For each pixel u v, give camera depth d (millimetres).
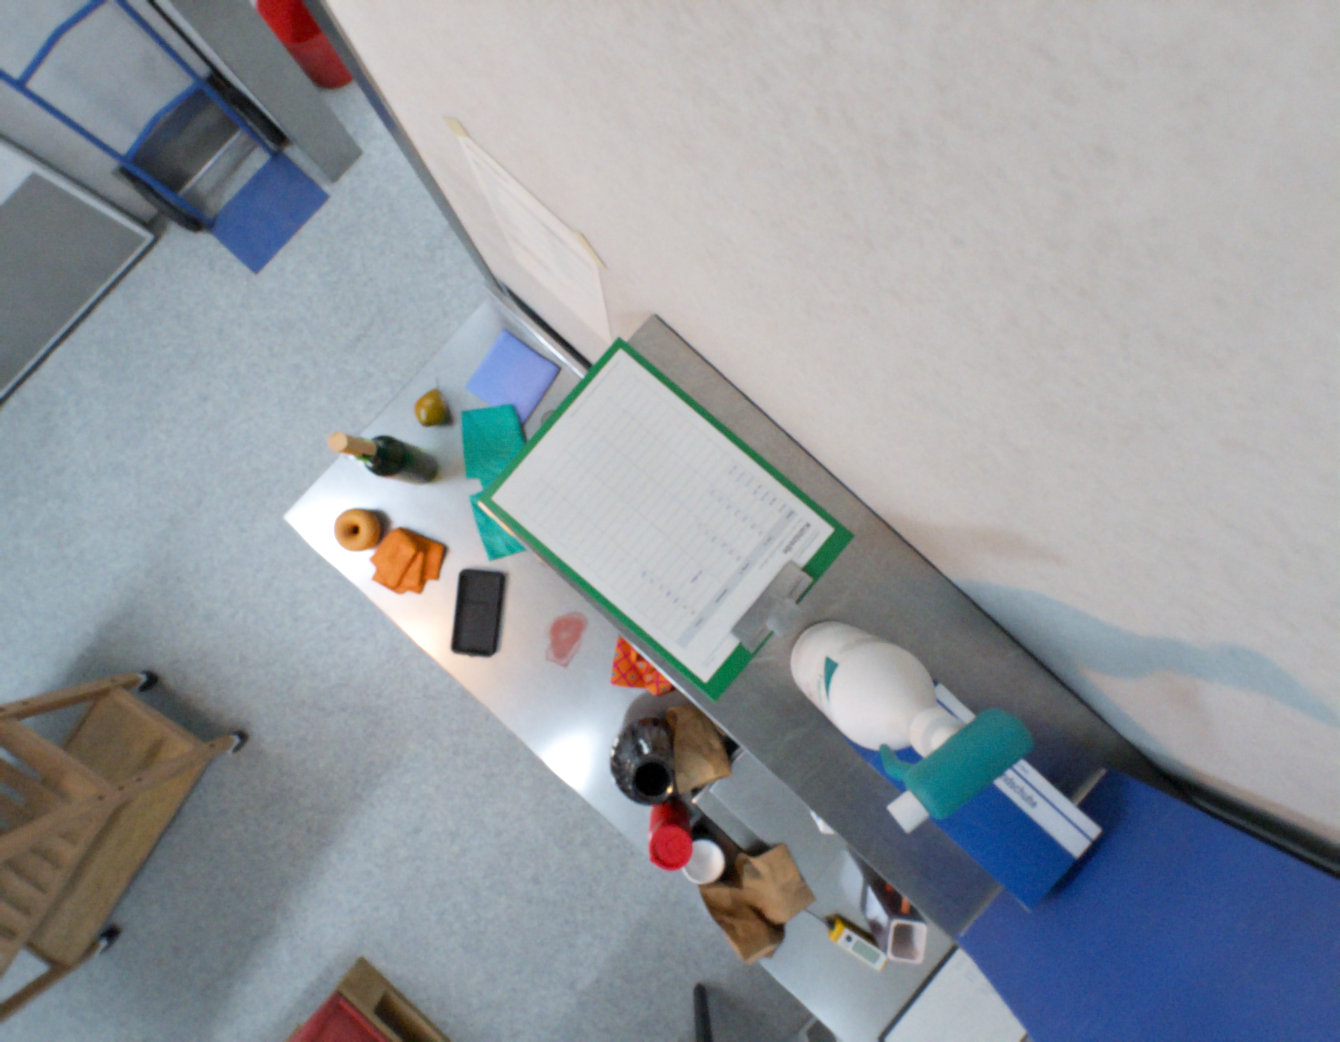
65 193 1738
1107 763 569
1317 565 228
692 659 568
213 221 2057
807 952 1120
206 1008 1974
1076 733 570
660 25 256
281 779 2000
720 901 1111
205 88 1739
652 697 1136
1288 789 402
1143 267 184
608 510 573
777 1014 1972
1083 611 414
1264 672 312
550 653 1139
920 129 203
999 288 234
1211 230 162
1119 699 500
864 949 1097
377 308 2055
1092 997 437
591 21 289
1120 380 227
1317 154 134
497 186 634
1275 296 163
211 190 2070
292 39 2030
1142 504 276
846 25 192
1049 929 498
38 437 2040
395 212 2066
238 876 1989
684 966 1977
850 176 245
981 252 226
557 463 575
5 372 1962
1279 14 121
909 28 178
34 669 2013
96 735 1817
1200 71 137
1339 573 224
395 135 775
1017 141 182
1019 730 305
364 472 1152
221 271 2060
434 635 1141
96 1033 1972
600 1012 1972
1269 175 143
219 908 1985
